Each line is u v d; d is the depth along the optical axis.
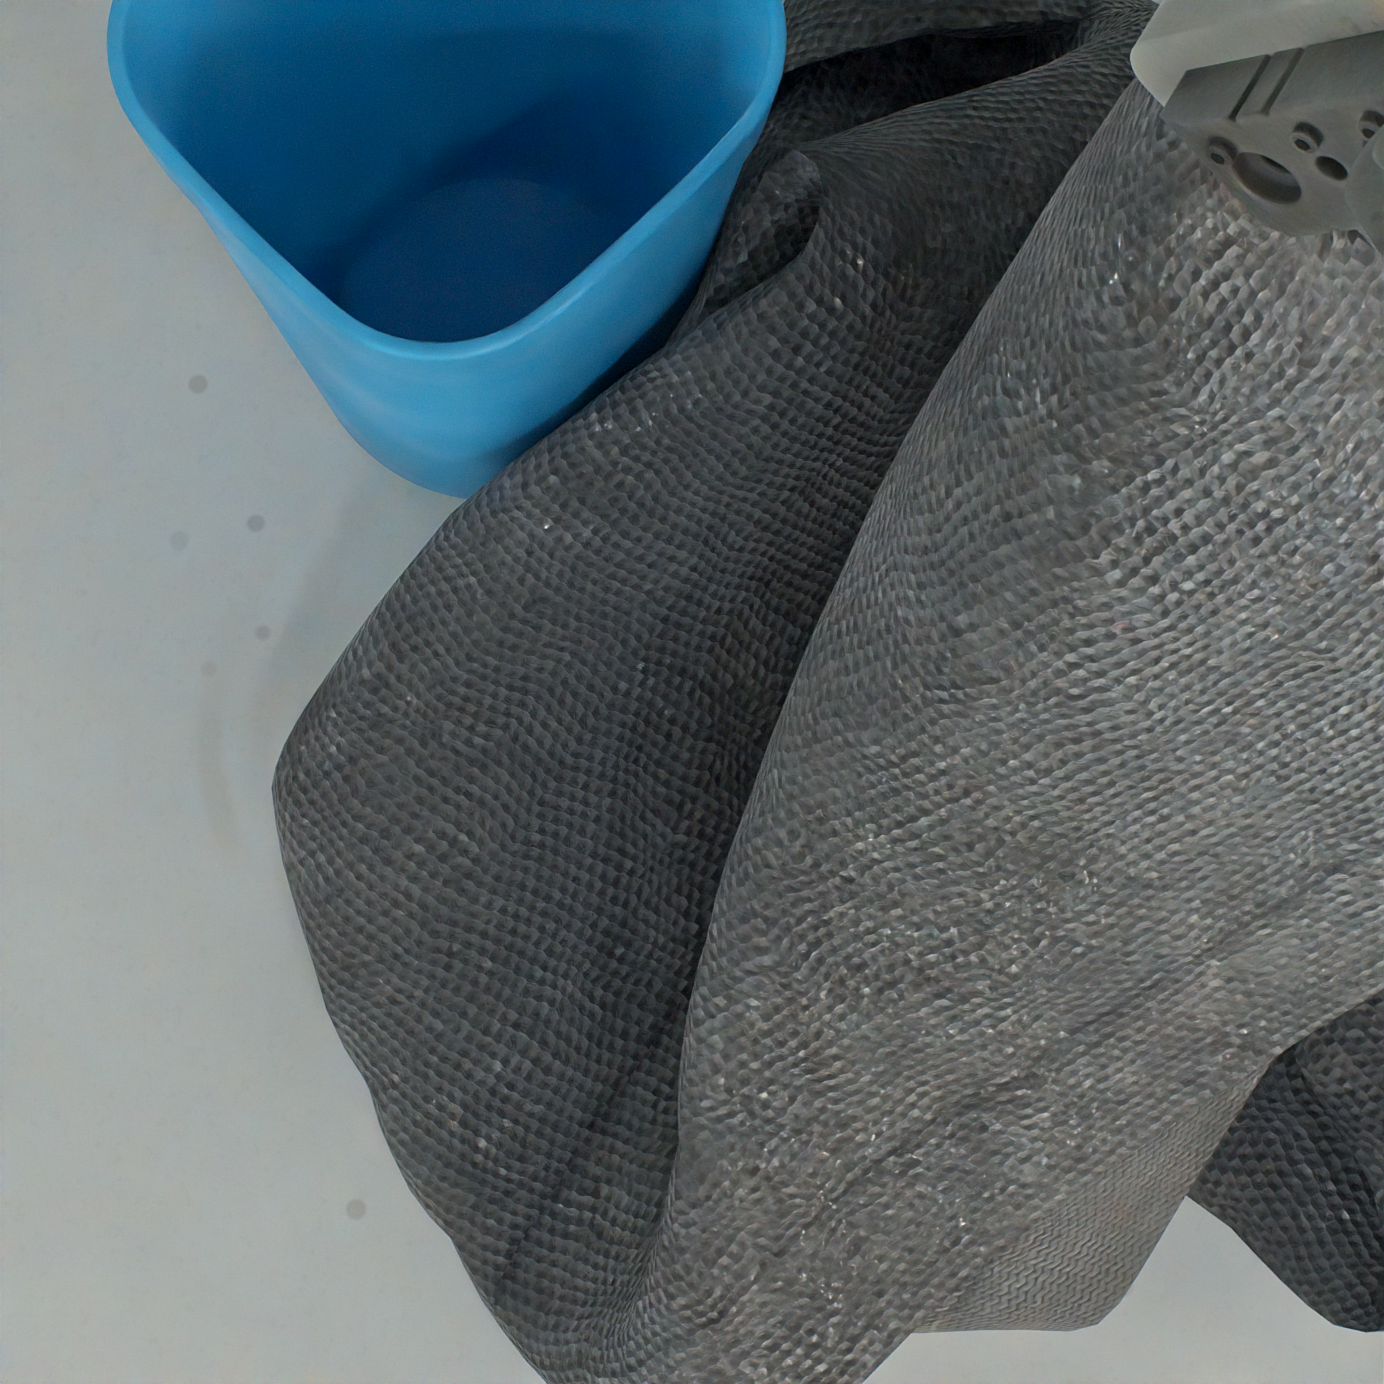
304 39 0.392
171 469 0.441
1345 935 0.359
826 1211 0.378
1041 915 0.350
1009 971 0.357
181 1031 0.424
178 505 0.440
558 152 0.439
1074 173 0.304
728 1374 0.386
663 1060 0.415
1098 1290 0.408
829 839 0.348
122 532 0.439
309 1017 0.425
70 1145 0.421
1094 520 0.306
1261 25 0.256
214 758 0.432
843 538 0.407
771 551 0.400
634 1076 0.415
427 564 0.394
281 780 0.409
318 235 0.431
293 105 0.402
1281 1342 0.416
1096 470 0.302
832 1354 0.388
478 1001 0.406
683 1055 0.371
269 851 0.430
